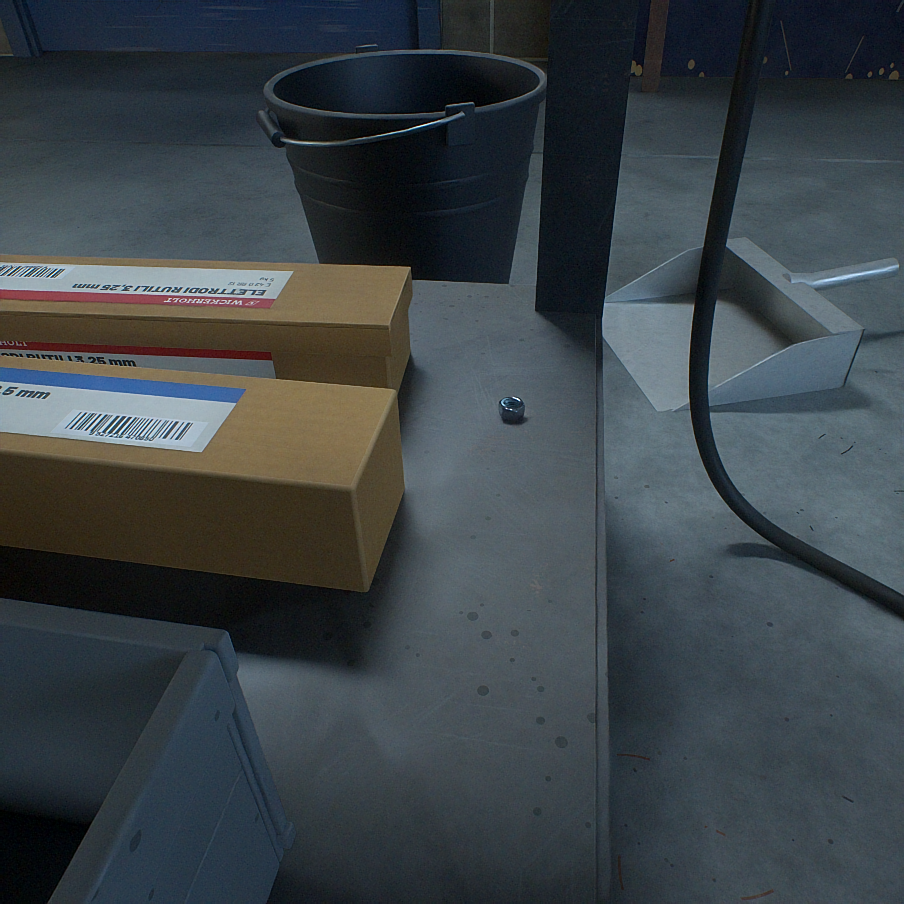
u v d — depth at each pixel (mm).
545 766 277
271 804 228
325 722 293
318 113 687
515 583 347
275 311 432
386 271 471
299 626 330
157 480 321
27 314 439
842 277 843
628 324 905
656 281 945
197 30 2183
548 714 294
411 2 2059
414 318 549
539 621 330
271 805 228
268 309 434
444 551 364
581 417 449
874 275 849
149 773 153
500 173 751
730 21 1816
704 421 567
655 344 867
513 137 739
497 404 461
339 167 723
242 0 2115
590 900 241
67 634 181
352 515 313
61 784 239
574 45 443
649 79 1772
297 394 358
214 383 367
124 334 440
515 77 847
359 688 305
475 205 756
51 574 357
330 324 421
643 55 1882
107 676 190
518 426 443
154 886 165
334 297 444
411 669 312
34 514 351
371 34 2123
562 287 541
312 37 2150
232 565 348
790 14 1791
